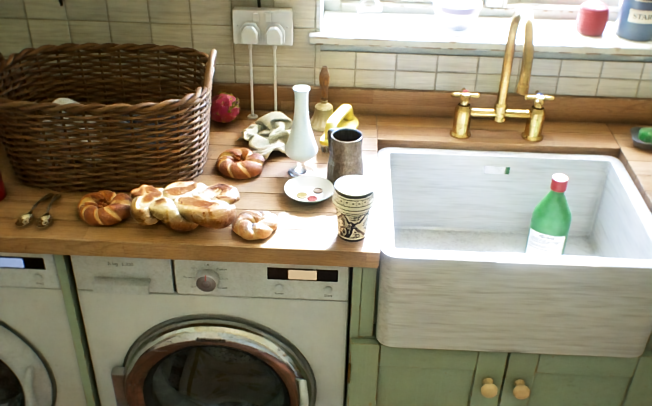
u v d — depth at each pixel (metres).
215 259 1.517
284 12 1.834
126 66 1.808
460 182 1.910
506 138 1.903
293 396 1.755
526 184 1.905
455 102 1.969
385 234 1.577
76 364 1.790
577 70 1.921
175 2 1.866
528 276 1.526
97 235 1.518
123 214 1.546
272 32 1.834
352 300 1.628
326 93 1.889
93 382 1.823
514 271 1.520
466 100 1.827
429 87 1.962
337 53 1.921
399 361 1.694
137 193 1.515
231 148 1.758
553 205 1.713
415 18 1.995
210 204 1.493
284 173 1.736
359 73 1.949
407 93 1.961
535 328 1.603
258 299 1.658
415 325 1.612
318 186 1.671
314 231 1.546
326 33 1.888
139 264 1.610
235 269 1.610
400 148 1.888
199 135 1.666
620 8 1.890
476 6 1.877
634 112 1.965
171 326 1.686
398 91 1.960
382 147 1.899
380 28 1.926
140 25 1.902
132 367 1.727
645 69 1.912
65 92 1.825
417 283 1.547
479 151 1.884
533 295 1.553
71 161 1.739
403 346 1.648
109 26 1.906
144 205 1.494
